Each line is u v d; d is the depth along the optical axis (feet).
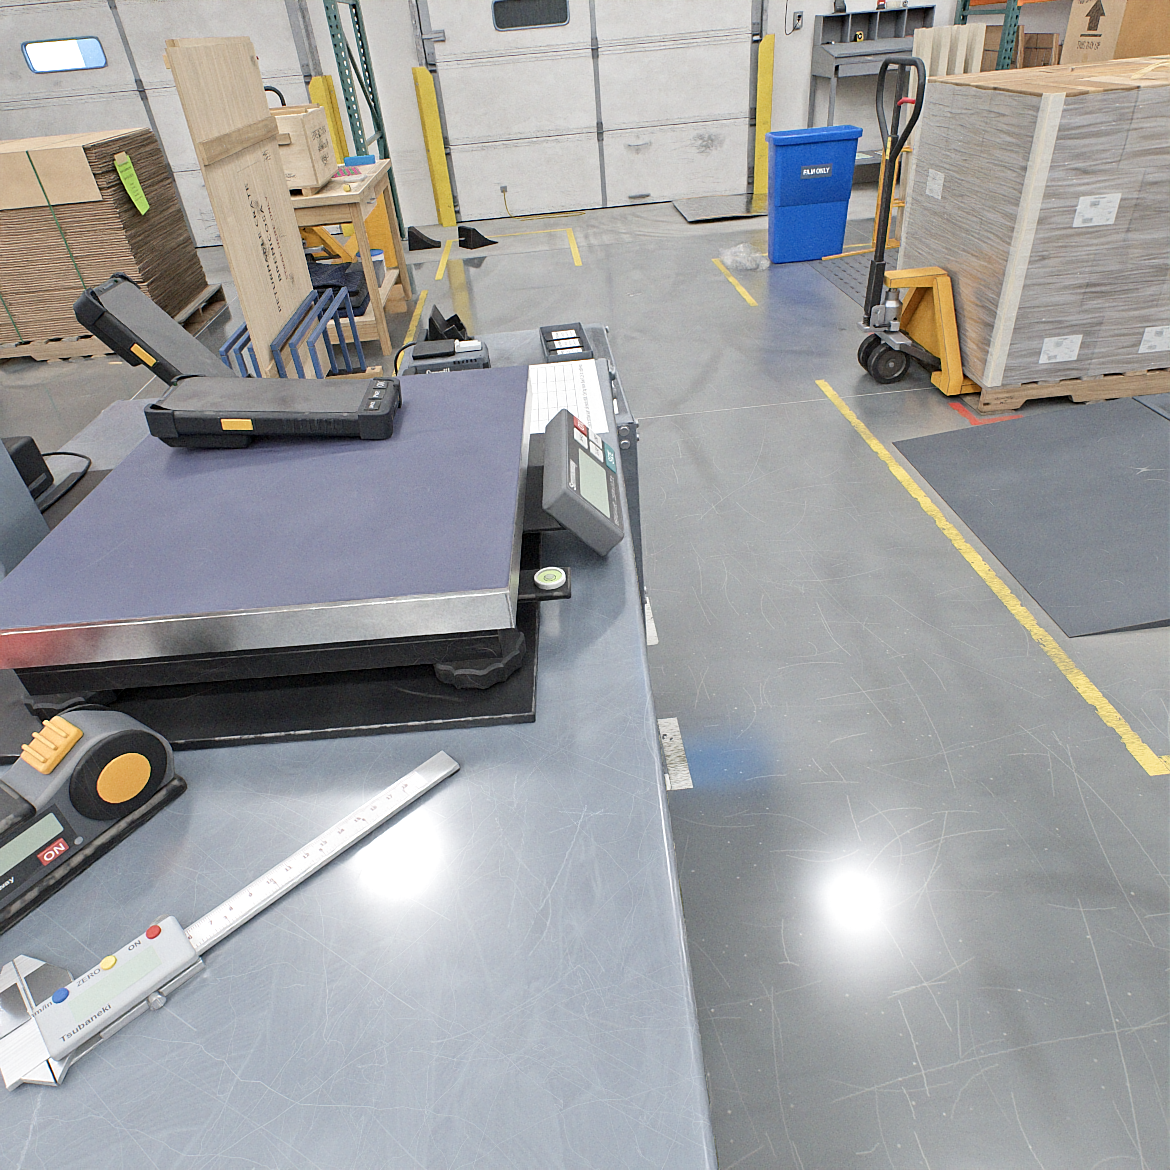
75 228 14.651
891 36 22.491
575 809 1.398
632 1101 1.016
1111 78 9.404
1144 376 10.578
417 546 1.614
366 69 20.655
